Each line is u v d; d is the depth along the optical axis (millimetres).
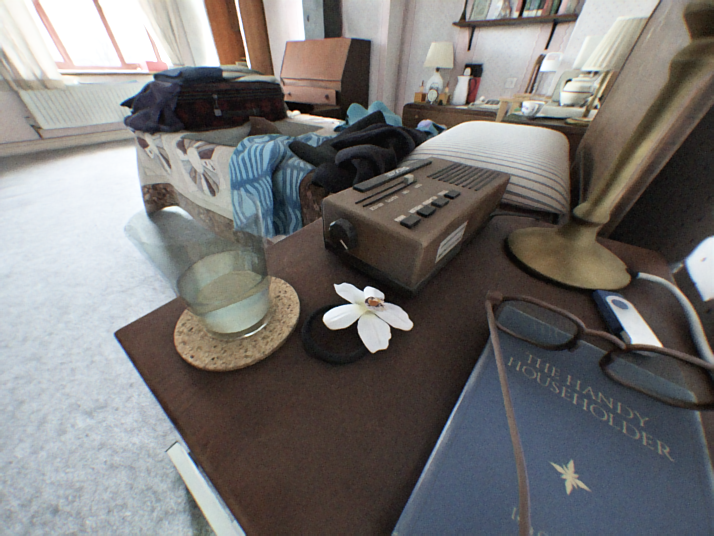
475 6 1905
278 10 2685
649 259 291
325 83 2292
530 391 150
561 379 157
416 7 2194
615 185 225
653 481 118
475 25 1965
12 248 1310
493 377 157
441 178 297
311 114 2074
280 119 1475
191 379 170
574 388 152
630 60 739
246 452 139
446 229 213
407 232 199
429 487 115
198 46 3250
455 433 132
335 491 127
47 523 533
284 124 1381
